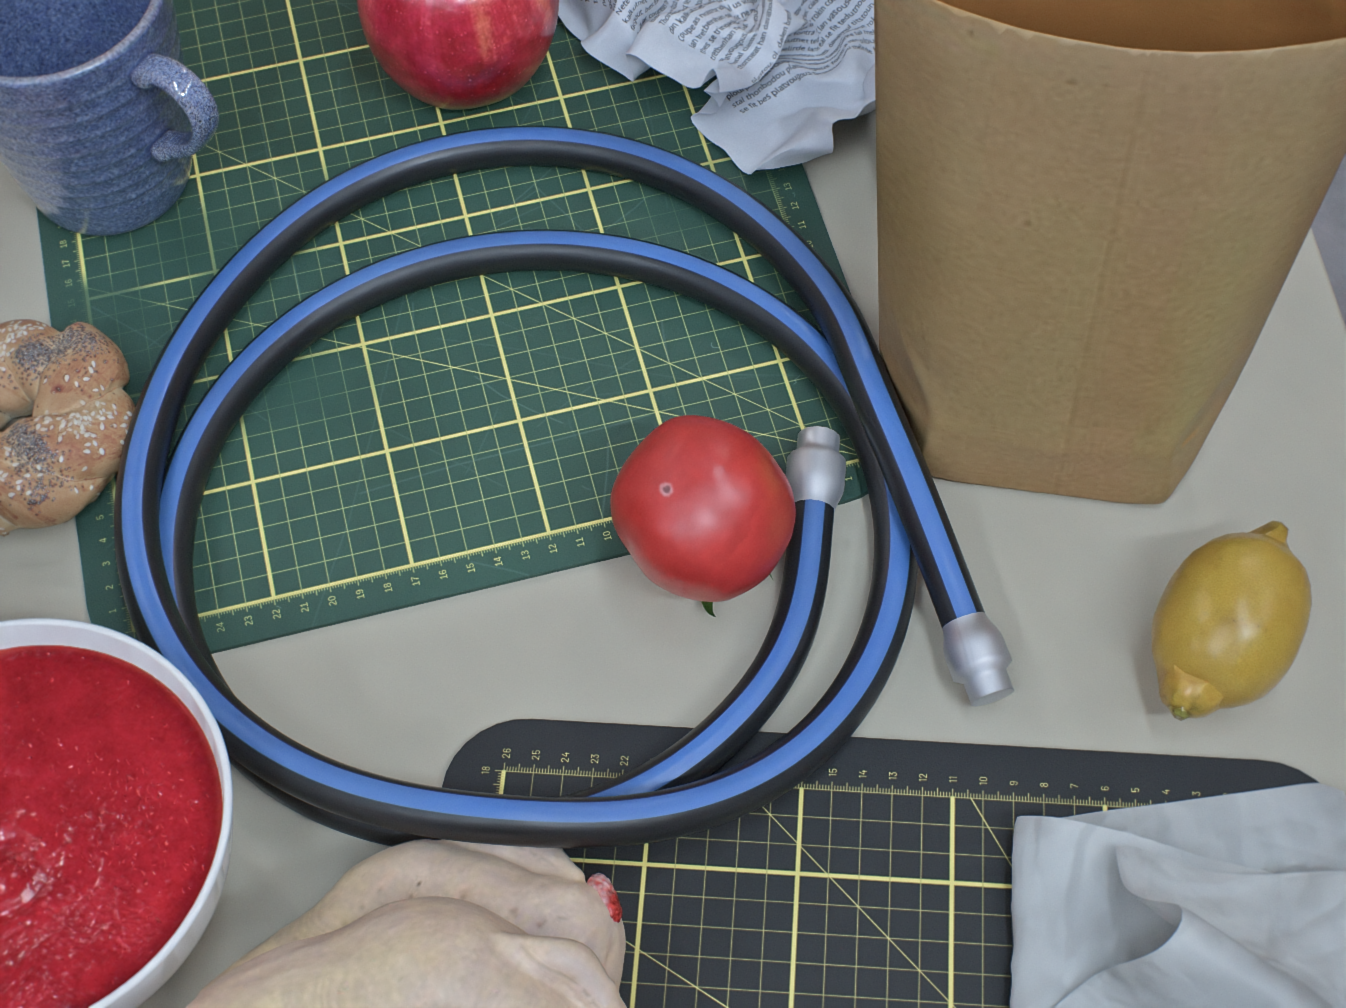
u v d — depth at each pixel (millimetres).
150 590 721
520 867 667
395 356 807
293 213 824
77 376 772
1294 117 620
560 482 775
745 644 741
